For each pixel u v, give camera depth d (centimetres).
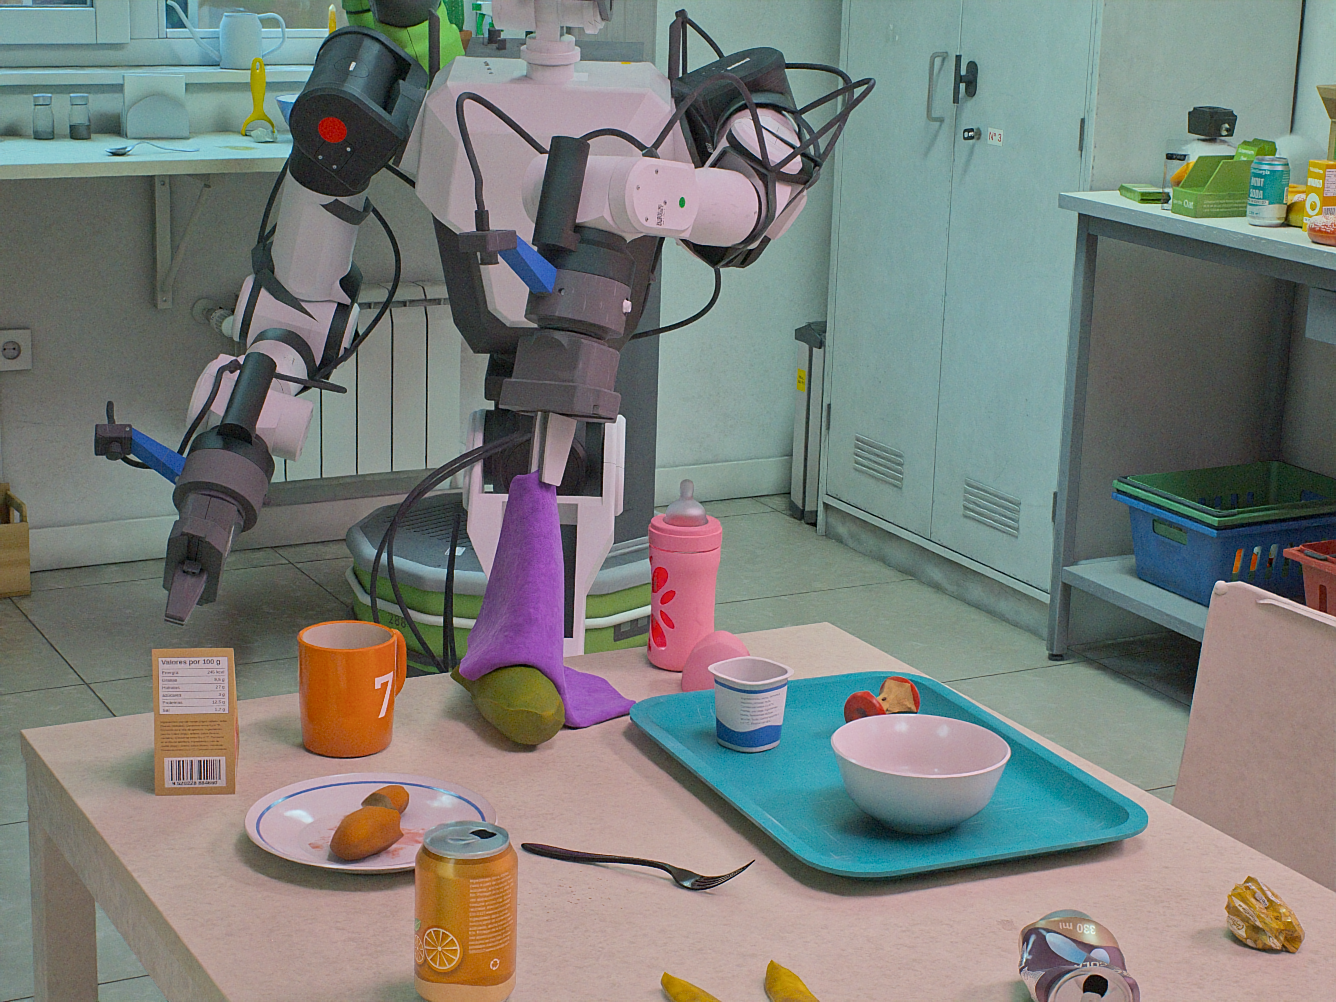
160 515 519.7
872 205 524.4
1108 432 474.5
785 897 178.5
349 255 272.4
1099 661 473.8
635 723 207.5
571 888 178.8
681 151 260.0
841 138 532.9
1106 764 418.9
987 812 194.9
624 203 210.3
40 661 452.8
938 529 513.2
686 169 216.3
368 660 200.8
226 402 249.9
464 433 549.2
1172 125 464.2
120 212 500.3
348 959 166.1
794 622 491.7
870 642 480.6
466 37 527.1
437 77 263.8
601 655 231.4
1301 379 484.2
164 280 504.9
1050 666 470.1
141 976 328.4
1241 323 484.0
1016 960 169.5
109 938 339.3
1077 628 482.5
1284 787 234.6
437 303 527.9
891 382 524.1
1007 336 485.5
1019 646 481.3
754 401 583.7
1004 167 481.3
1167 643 486.4
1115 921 176.3
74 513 510.7
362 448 524.6
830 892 179.7
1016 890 181.1
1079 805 196.0
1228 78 468.0
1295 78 478.0
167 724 192.2
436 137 254.8
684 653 226.3
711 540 224.4
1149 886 182.7
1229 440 489.8
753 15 559.1
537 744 207.6
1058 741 429.2
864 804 188.7
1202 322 479.2
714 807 195.1
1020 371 482.7
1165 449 482.4
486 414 274.7
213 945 167.5
